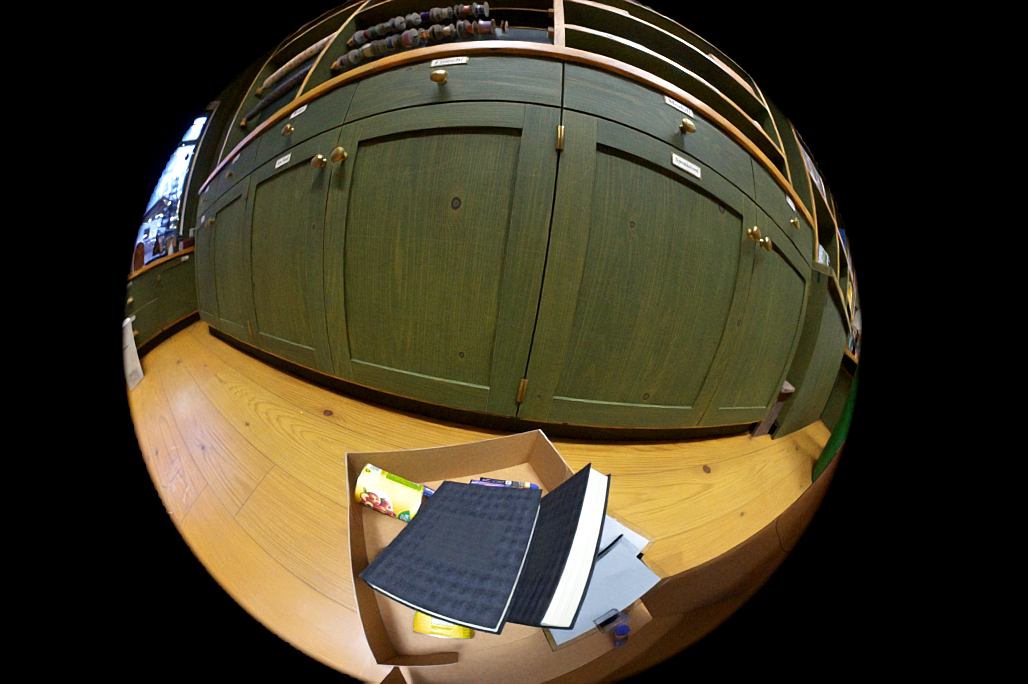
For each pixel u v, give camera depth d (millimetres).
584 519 215
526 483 417
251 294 472
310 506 275
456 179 342
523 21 260
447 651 90
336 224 380
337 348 485
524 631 136
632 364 424
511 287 394
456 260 395
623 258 357
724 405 431
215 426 294
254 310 493
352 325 466
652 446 533
